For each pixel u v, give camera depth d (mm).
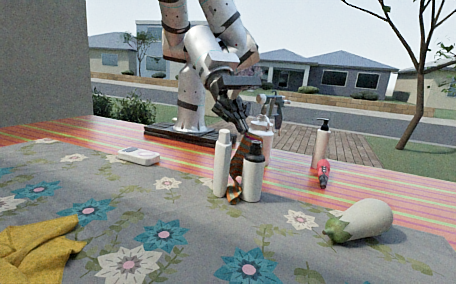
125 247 447
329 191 745
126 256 426
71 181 671
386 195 751
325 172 803
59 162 787
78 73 2593
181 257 435
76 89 2604
